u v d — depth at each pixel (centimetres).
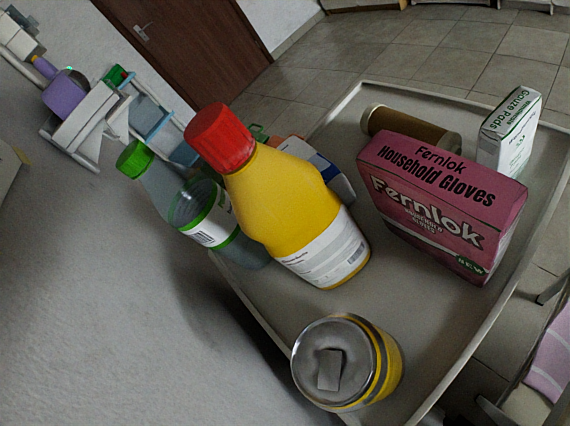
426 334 23.6
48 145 34.2
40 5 123.4
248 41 239.5
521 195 14.4
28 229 16.9
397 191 20.1
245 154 15.7
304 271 25.1
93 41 158.8
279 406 23.3
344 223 23.5
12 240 14.4
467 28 162.7
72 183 31.4
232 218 29.3
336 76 198.0
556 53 119.0
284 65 249.0
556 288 61.7
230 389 20.7
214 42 219.9
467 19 168.0
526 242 23.1
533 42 130.3
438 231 20.1
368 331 16.2
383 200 24.0
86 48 157.8
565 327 46.8
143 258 31.1
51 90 33.3
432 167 18.1
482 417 68.1
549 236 84.5
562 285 58.5
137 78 156.1
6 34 58.1
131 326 18.5
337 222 22.6
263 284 34.8
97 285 19.3
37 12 124.3
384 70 176.5
